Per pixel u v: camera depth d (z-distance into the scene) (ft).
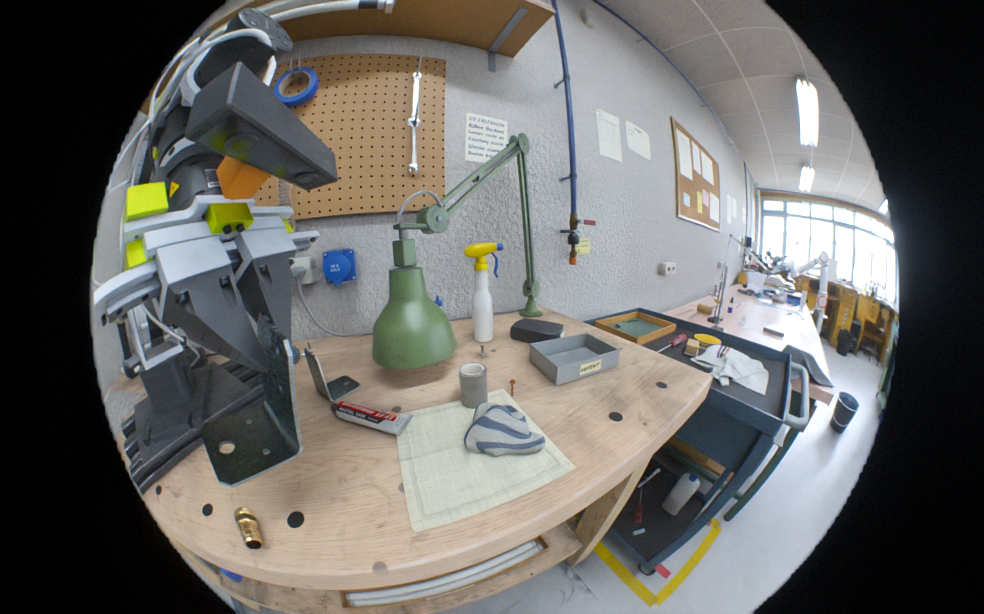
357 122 1.346
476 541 0.404
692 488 1.668
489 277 2.216
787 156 3.880
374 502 0.483
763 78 1.592
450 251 1.999
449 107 1.665
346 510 0.436
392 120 1.455
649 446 0.677
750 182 7.085
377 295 1.814
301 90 1.049
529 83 1.884
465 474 0.610
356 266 1.561
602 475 0.572
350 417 0.770
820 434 1.551
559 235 2.457
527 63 1.807
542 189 2.241
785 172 5.053
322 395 0.945
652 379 1.040
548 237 2.401
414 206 1.713
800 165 3.756
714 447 1.069
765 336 2.158
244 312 0.291
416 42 1.337
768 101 2.180
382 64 1.256
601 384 1.055
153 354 0.329
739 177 5.848
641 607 0.899
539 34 1.738
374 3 0.689
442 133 1.646
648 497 2.160
